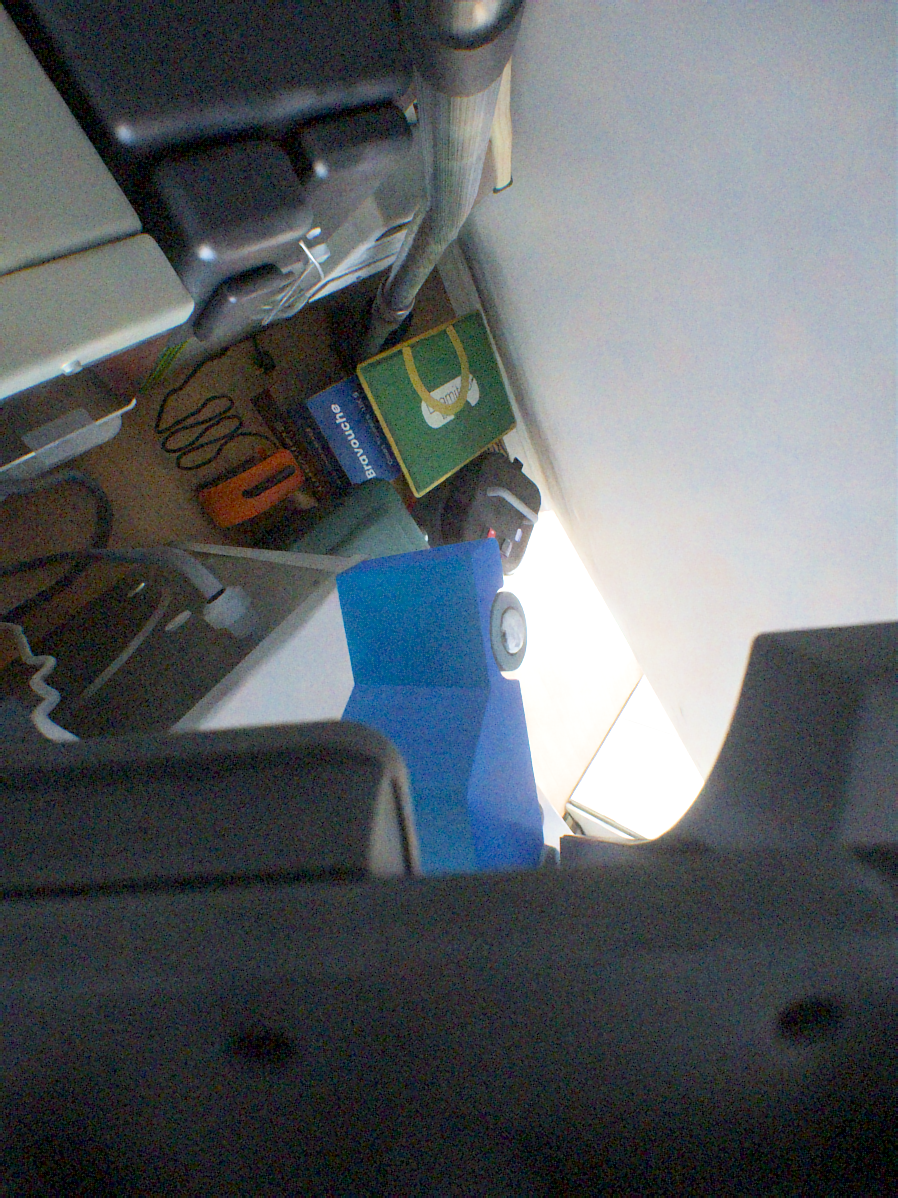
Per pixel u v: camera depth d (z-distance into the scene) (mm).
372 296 1175
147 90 124
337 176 173
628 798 2132
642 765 2227
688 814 56
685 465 317
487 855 102
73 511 874
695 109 171
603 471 591
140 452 933
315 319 1137
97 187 124
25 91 112
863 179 120
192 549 775
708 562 346
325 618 334
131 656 480
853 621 199
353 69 161
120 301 130
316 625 330
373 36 164
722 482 271
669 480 360
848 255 133
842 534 184
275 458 913
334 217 217
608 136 243
